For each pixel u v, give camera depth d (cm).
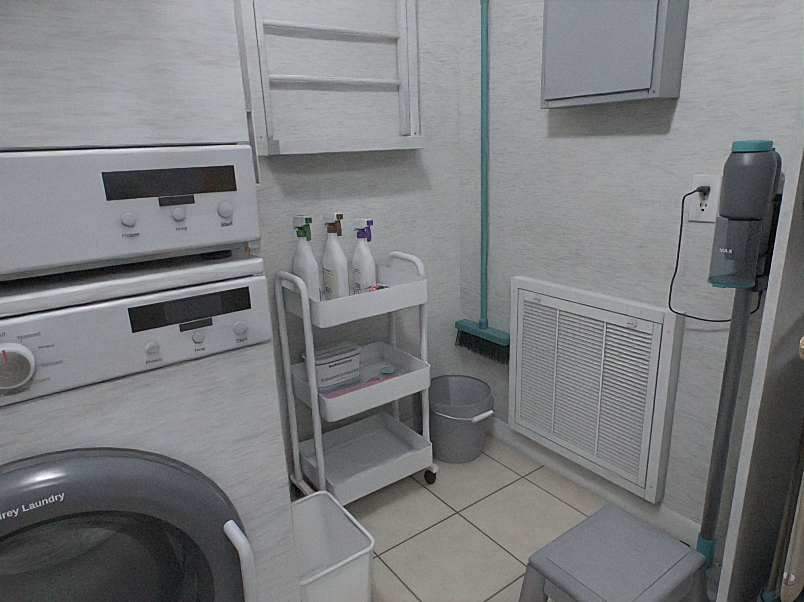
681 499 153.6
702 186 130.7
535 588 122.2
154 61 64.8
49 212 61.4
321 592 119.3
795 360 103.7
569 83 145.0
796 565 91.2
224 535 78.9
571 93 145.1
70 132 61.5
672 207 139.2
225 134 71.4
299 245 156.0
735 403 126.7
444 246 205.7
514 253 187.4
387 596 140.6
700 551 139.3
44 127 60.0
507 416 207.1
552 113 163.4
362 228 167.0
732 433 138.1
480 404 190.4
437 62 186.1
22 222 60.1
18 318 62.2
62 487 64.8
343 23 162.4
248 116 146.3
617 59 132.8
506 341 191.4
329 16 159.4
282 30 152.3
